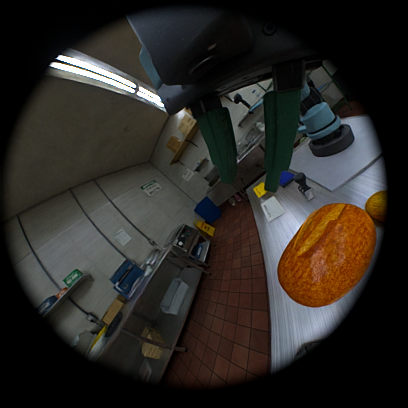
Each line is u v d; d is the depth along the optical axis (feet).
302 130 0.825
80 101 1.629
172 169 9.628
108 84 1.898
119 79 1.986
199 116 0.169
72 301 1.276
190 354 1.128
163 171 10.179
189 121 5.732
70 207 3.183
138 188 7.212
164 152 8.917
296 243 0.388
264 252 0.716
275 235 0.738
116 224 4.628
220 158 0.237
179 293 3.063
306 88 0.317
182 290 3.222
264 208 1.134
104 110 2.730
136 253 4.409
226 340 1.174
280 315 0.251
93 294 1.988
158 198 7.937
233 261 3.719
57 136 1.676
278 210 0.893
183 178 9.698
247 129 5.391
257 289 1.968
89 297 1.814
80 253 2.588
